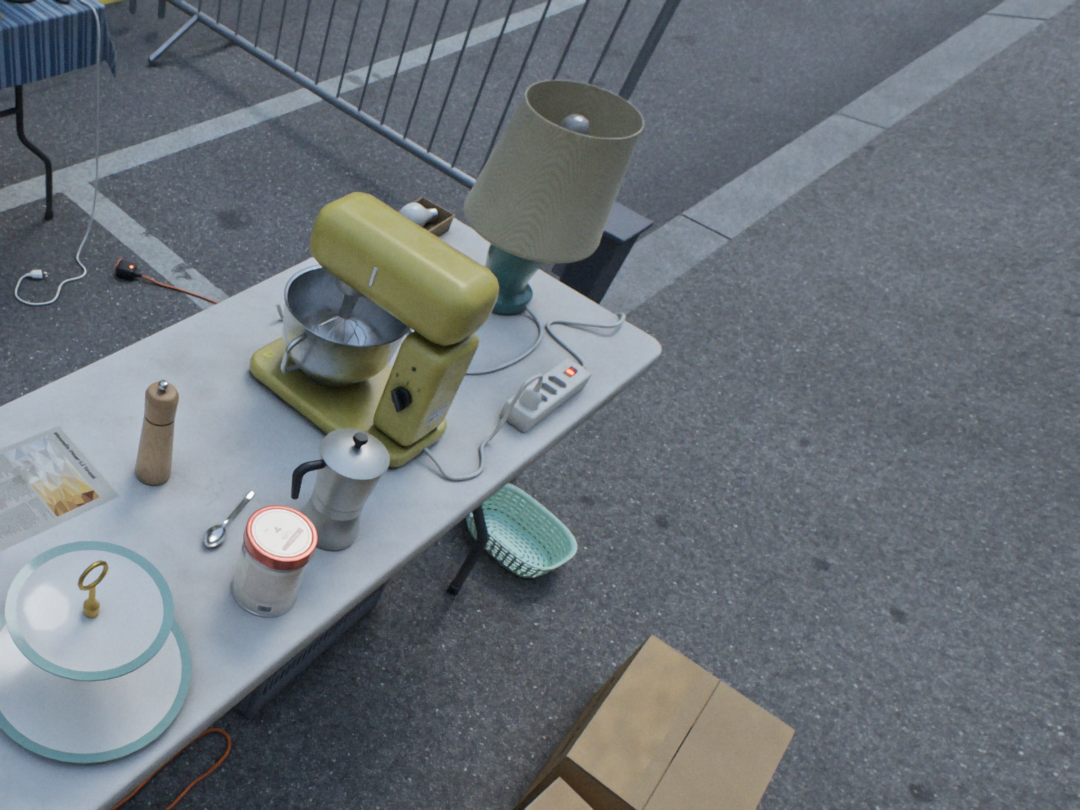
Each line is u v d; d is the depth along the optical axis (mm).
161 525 1280
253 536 1126
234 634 1177
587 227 1547
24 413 1385
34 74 2632
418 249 1247
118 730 1057
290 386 1464
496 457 1472
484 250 1875
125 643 994
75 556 1054
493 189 1563
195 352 1538
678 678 1849
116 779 1029
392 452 1396
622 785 1674
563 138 1450
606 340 1726
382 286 1270
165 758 1076
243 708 1925
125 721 1068
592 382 1636
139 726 1061
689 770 1715
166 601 1026
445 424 1458
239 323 1607
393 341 1360
